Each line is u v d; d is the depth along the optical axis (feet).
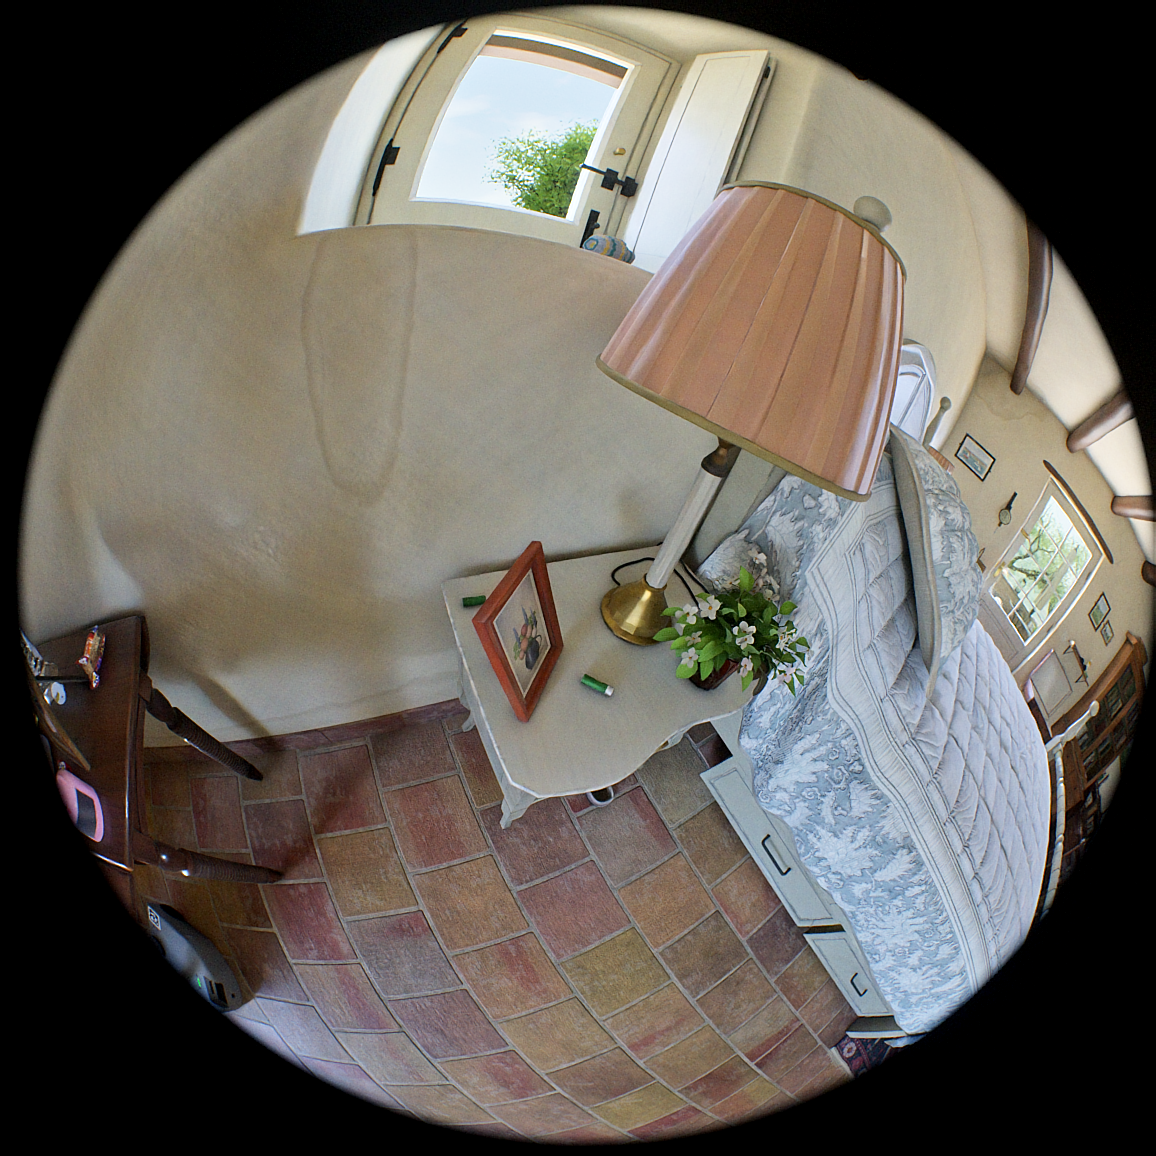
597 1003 1.430
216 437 0.774
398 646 2.224
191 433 0.675
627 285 1.201
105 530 0.460
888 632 1.865
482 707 1.428
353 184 0.705
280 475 1.074
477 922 1.901
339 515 1.373
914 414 2.926
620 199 1.598
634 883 2.474
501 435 1.530
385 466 1.344
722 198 0.595
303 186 0.324
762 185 0.462
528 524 2.024
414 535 1.685
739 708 1.749
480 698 1.456
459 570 2.019
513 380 1.354
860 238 0.421
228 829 1.456
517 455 1.653
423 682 2.689
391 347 1.000
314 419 1.019
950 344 2.747
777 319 0.618
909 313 1.922
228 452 0.850
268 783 2.047
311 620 1.672
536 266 1.003
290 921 1.155
